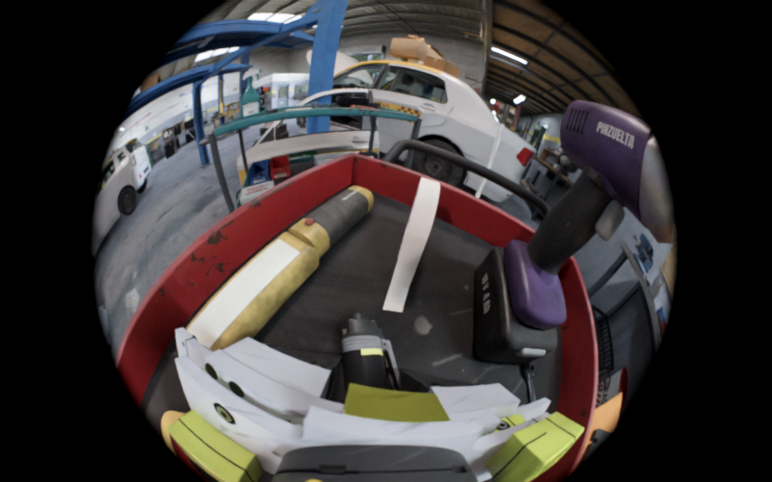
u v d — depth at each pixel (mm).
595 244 1044
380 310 160
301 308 147
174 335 78
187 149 3498
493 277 153
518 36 487
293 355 71
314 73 883
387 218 256
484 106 1170
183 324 92
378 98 1578
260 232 176
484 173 274
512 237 231
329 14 451
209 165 2076
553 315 94
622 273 542
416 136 708
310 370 57
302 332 132
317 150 1123
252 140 3136
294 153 1052
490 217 233
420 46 1203
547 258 111
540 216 2426
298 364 58
